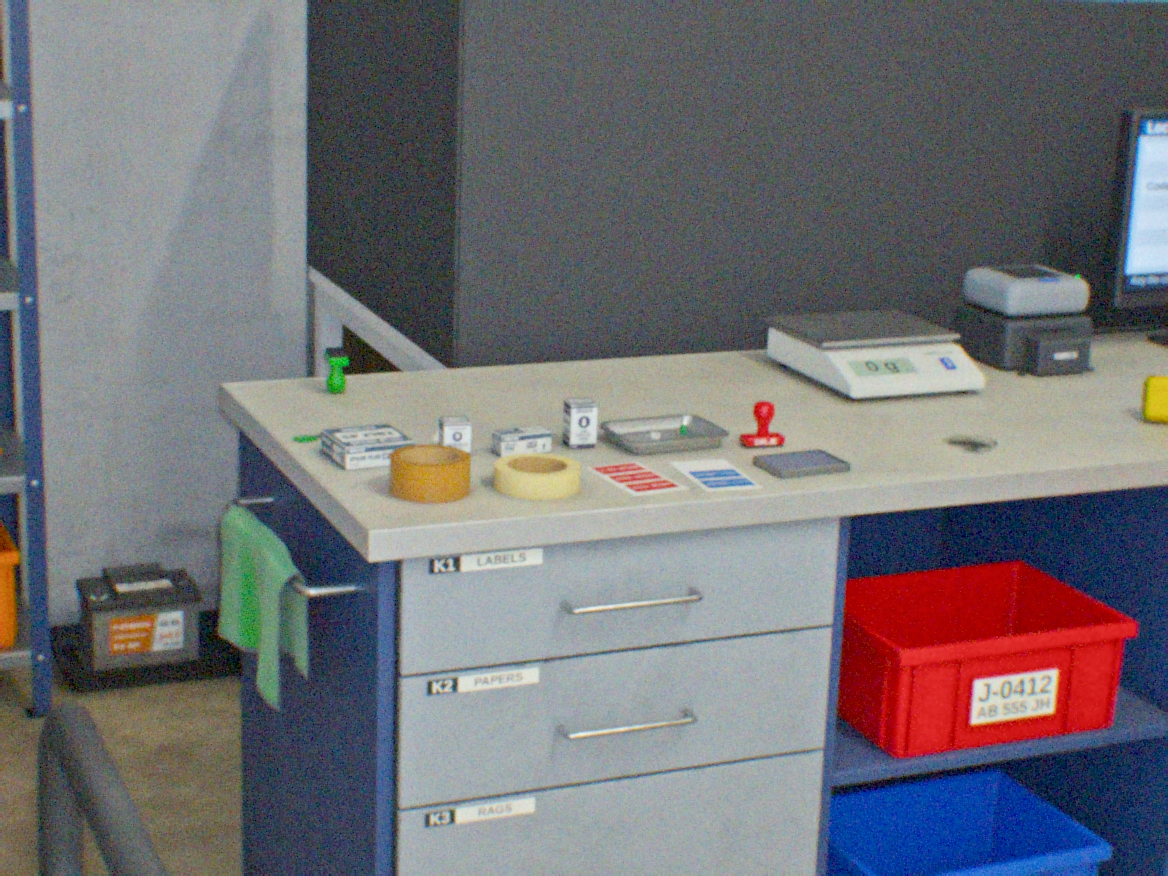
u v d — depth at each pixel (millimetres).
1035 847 3369
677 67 3504
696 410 3173
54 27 4309
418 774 2683
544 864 2790
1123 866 3348
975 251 3806
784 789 2911
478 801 2728
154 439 4609
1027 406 3269
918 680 2991
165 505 4657
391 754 2679
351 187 4015
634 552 2724
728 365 3464
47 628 4193
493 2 3361
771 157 3610
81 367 4507
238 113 4500
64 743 1178
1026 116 3774
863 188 3690
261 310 4629
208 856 3678
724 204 3600
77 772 1142
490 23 3368
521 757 2735
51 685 4227
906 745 3009
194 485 4671
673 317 3619
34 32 4296
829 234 3689
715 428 2999
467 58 3369
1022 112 3769
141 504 4635
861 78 3634
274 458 2953
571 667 2730
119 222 4460
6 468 4148
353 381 3271
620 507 2686
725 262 3629
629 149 3510
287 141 4557
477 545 2614
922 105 3691
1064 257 3880
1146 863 3293
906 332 3388
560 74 3433
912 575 3286
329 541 2806
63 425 4523
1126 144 3534
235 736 4176
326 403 3136
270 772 3202
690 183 3567
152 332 4547
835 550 2844
